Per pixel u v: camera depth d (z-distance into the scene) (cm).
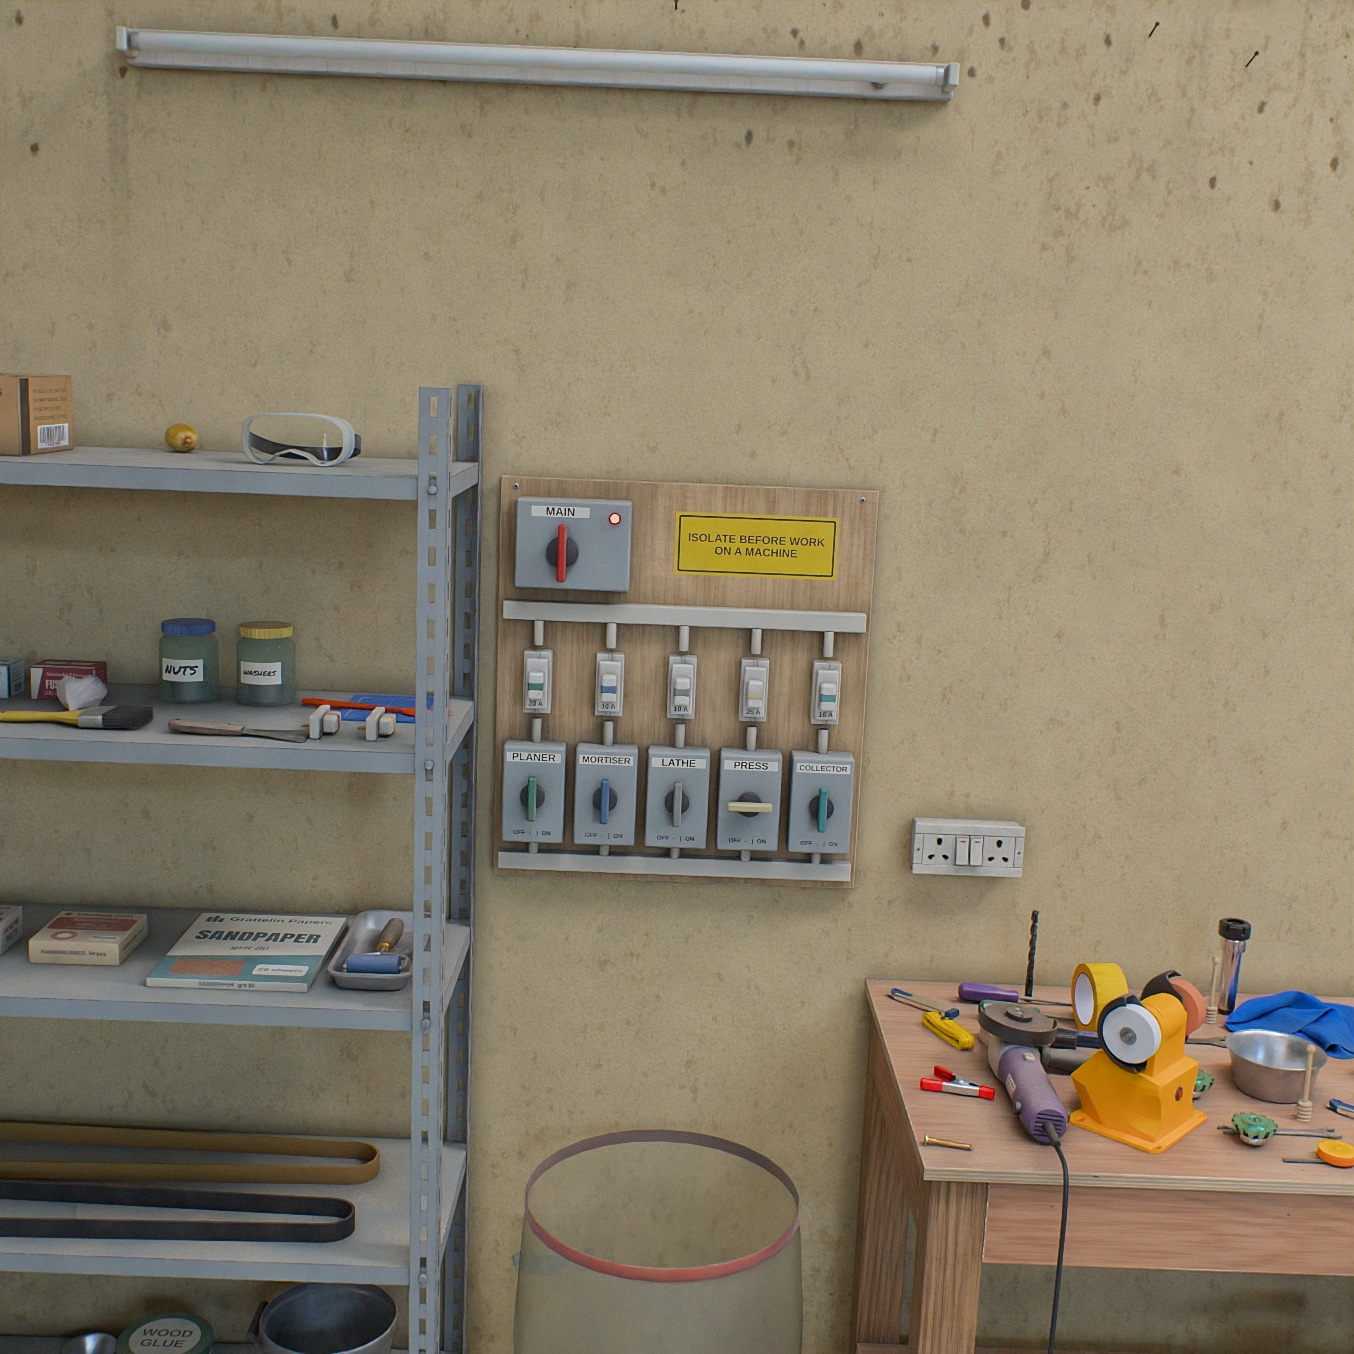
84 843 266.9
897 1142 236.8
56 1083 274.7
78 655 261.0
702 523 255.2
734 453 255.2
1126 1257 210.4
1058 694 262.6
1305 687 262.5
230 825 266.3
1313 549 258.3
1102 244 249.4
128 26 243.1
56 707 241.1
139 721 228.9
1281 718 263.4
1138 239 249.3
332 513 256.8
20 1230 240.1
